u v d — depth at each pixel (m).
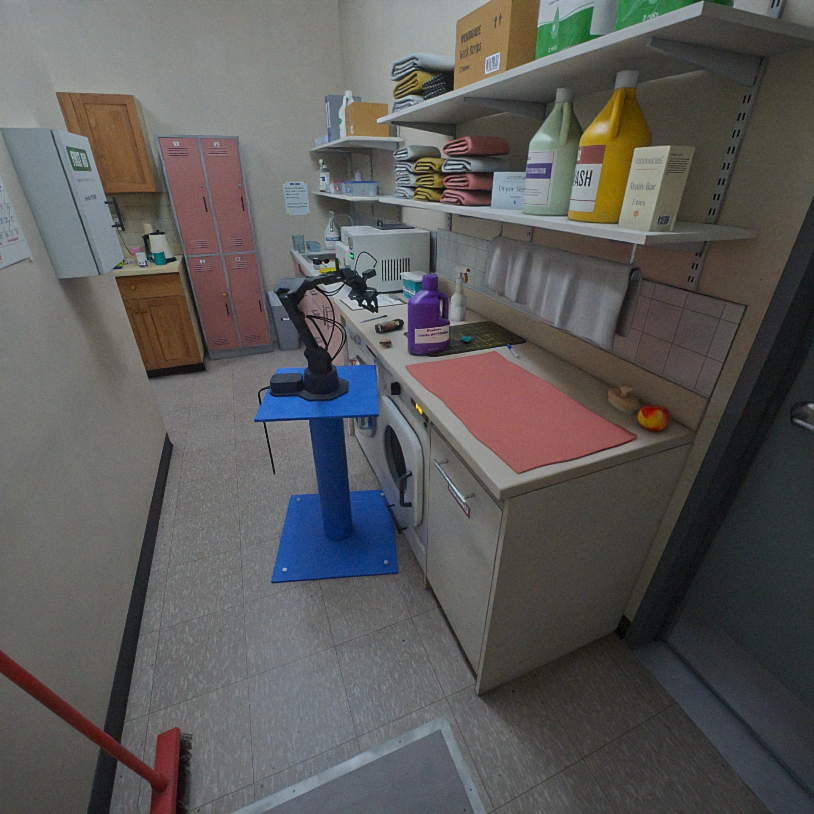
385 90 2.665
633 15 0.803
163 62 3.004
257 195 3.620
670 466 1.137
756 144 0.871
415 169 1.785
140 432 2.054
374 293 1.615
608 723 1.277
